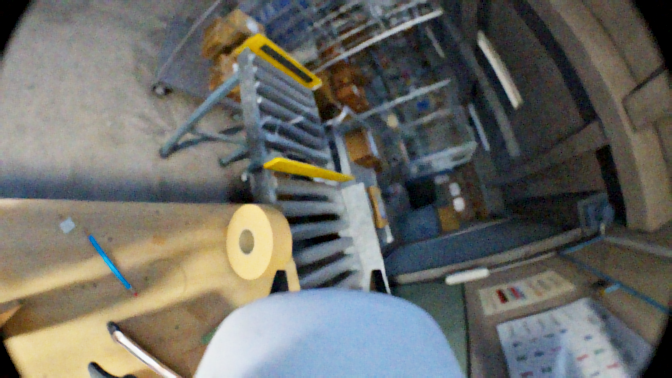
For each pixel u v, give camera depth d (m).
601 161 1.427
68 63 0.579
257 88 0.735
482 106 5.721
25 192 0.403
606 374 0.233
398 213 5.689
